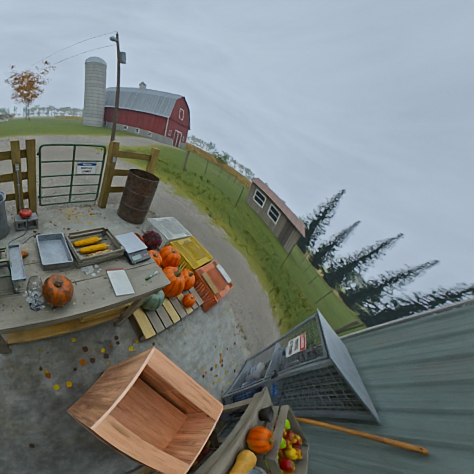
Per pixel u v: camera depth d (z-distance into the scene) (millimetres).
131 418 616
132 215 2705
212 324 1295
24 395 1122
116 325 1515
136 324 1501
